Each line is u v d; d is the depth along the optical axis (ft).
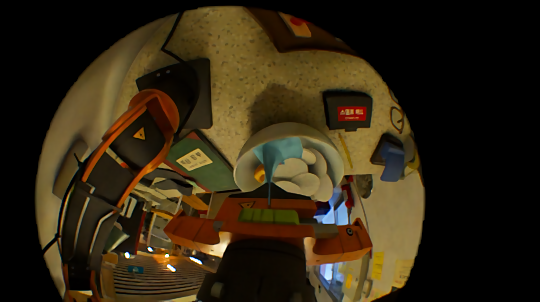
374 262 1.021
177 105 0.325
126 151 0.220
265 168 0.445
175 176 1.378
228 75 0.319
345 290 1.898
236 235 0.185
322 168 0.542
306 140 0.549
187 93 0.350
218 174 1.142
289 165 0.618
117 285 3.401
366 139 0.296
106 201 0.222
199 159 0.946
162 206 10.809
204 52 0.182
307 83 0.247
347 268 2.528
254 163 0.853
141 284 5.401
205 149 0.818
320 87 0.229
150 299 3.794
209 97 0.432
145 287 5.301
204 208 6.553
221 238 0.208
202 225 0.303
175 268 12.593
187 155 0.907
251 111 0.517
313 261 0.179
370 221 1.830
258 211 0.202
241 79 0.334
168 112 0.325
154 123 0.259
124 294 3.087
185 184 1.586
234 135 0.717
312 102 0.336
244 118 0.573
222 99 0.464
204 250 0.283
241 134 0.699
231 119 0.594
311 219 0.234
